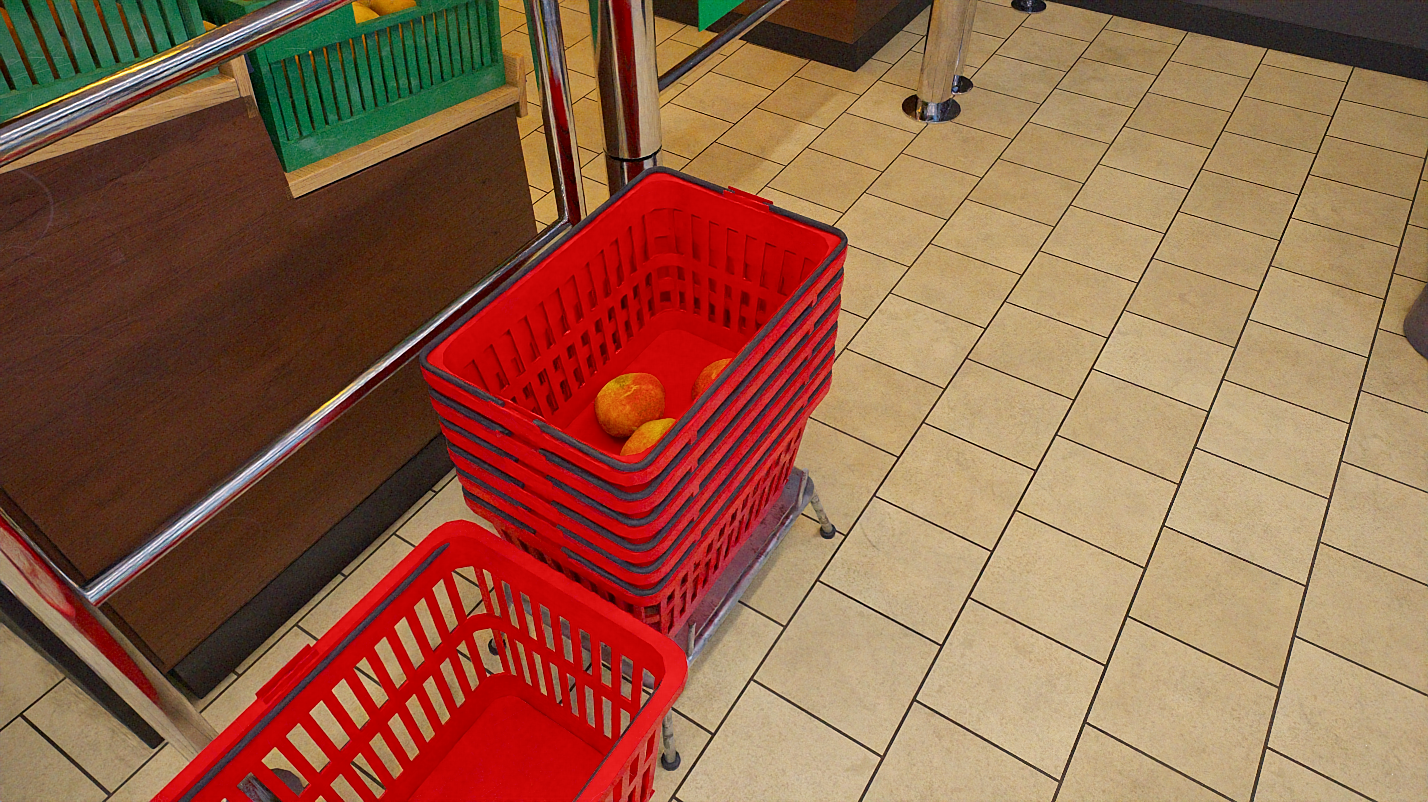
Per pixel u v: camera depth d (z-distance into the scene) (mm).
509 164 1493
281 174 1152
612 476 907
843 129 2493
